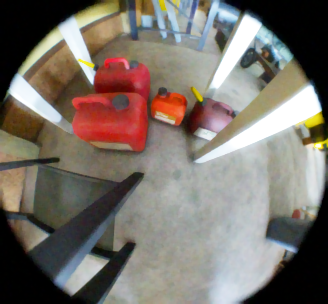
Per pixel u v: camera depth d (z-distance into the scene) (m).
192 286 0.433
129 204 0.563
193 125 0.578
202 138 0.677
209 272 0.469
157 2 0.533
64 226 0.110
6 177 0.332
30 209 0.456
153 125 0.687
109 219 0.182
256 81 1.014
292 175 0.703
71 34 0.257
